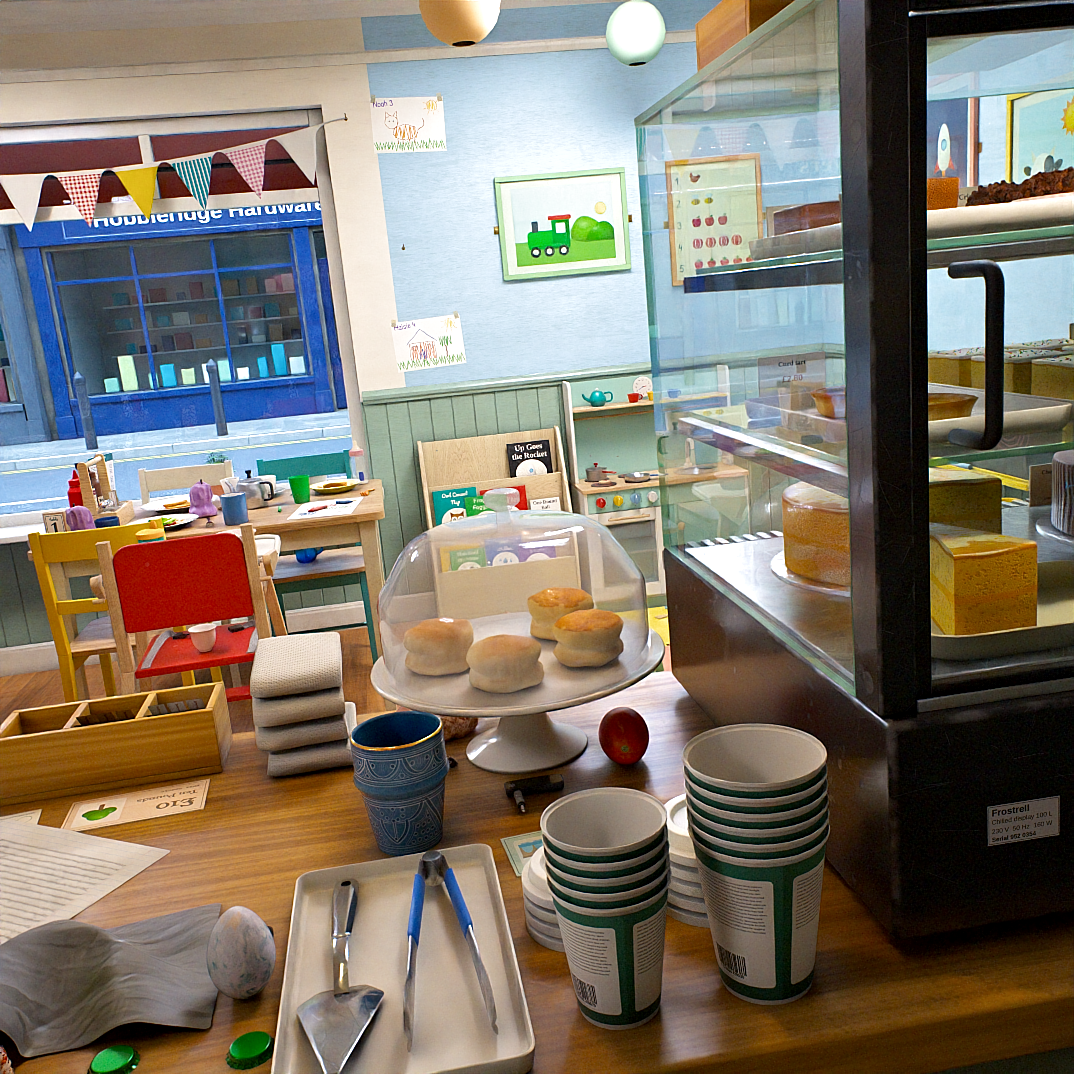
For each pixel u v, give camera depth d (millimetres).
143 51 4202
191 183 4315
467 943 776
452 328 4595
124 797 1081
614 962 658
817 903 680
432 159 4443
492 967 746
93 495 3533
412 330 4571
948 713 687
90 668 4588
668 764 1039
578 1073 643
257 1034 697
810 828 655
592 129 4517
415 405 4639
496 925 794
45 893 912
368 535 3496
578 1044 667
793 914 665
